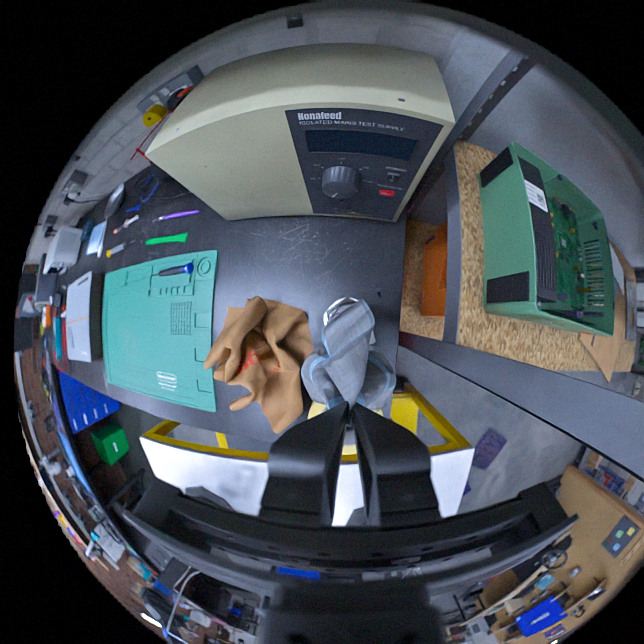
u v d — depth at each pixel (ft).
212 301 1.045
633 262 1.075
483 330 0.896
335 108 0.310
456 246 0.871
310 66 0.233
